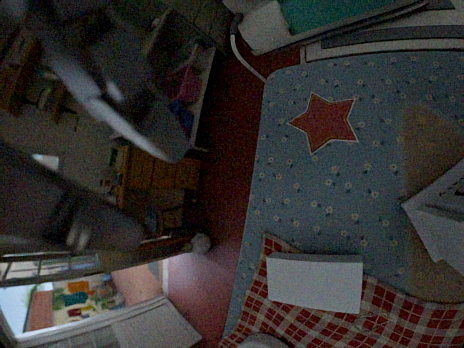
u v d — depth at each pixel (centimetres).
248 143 126.7
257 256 19.3
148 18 106.0
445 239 5.6
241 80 138.9
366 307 10.1
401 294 8.4
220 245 133.7
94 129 113.4
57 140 89.7
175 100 126.7
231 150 137.1
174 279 177.3
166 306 170.9
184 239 150.2
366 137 13.0
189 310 154.6
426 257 7.9
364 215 12.5
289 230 17.2
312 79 16.9
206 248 134.0
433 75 8.1
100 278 452.2
